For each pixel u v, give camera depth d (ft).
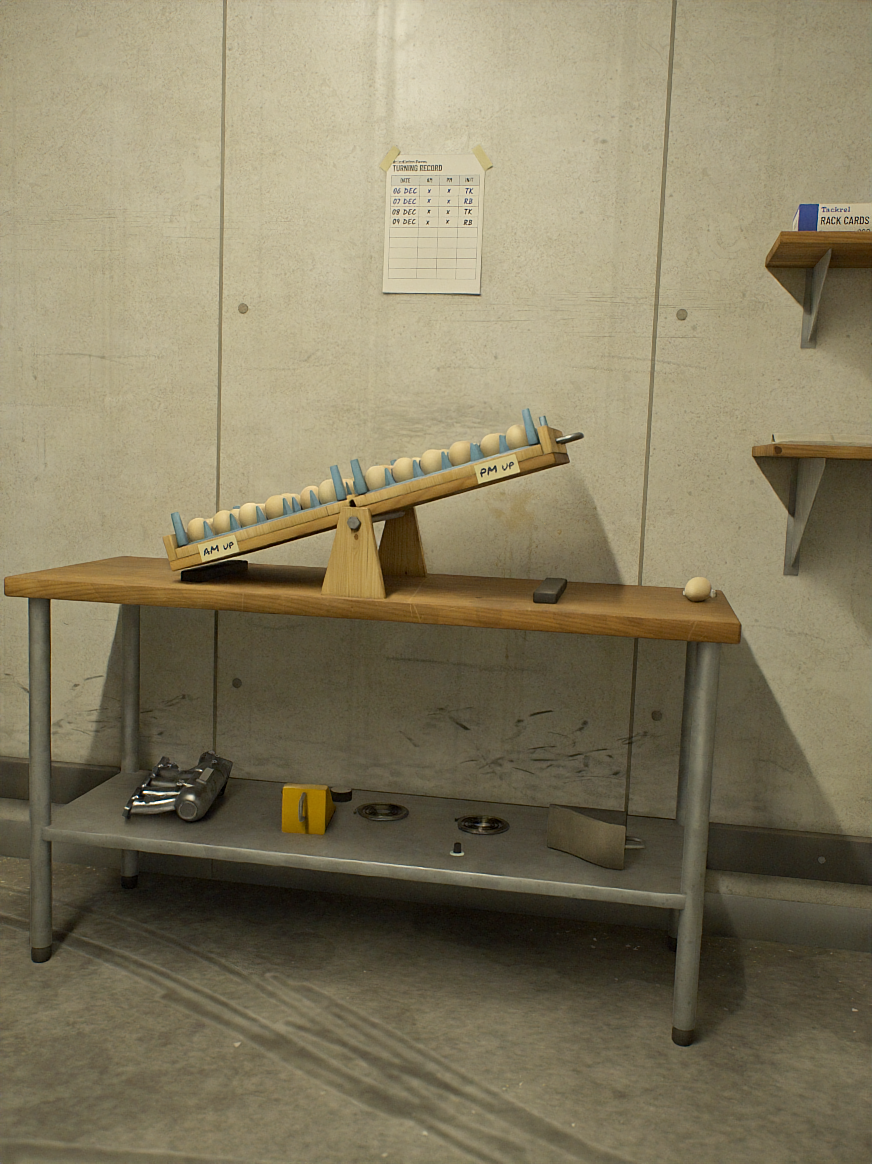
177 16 7.549
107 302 7.865
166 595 6.265
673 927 7.253
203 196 7.653
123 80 7.667
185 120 7.617
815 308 6.765
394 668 7.772
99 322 7.893
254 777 8.056
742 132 6.970
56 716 8.296
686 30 6.964
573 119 7.148
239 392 7.759
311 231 7.541
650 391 7.243
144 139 7.685
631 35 7.027
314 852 6.442
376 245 7.470
